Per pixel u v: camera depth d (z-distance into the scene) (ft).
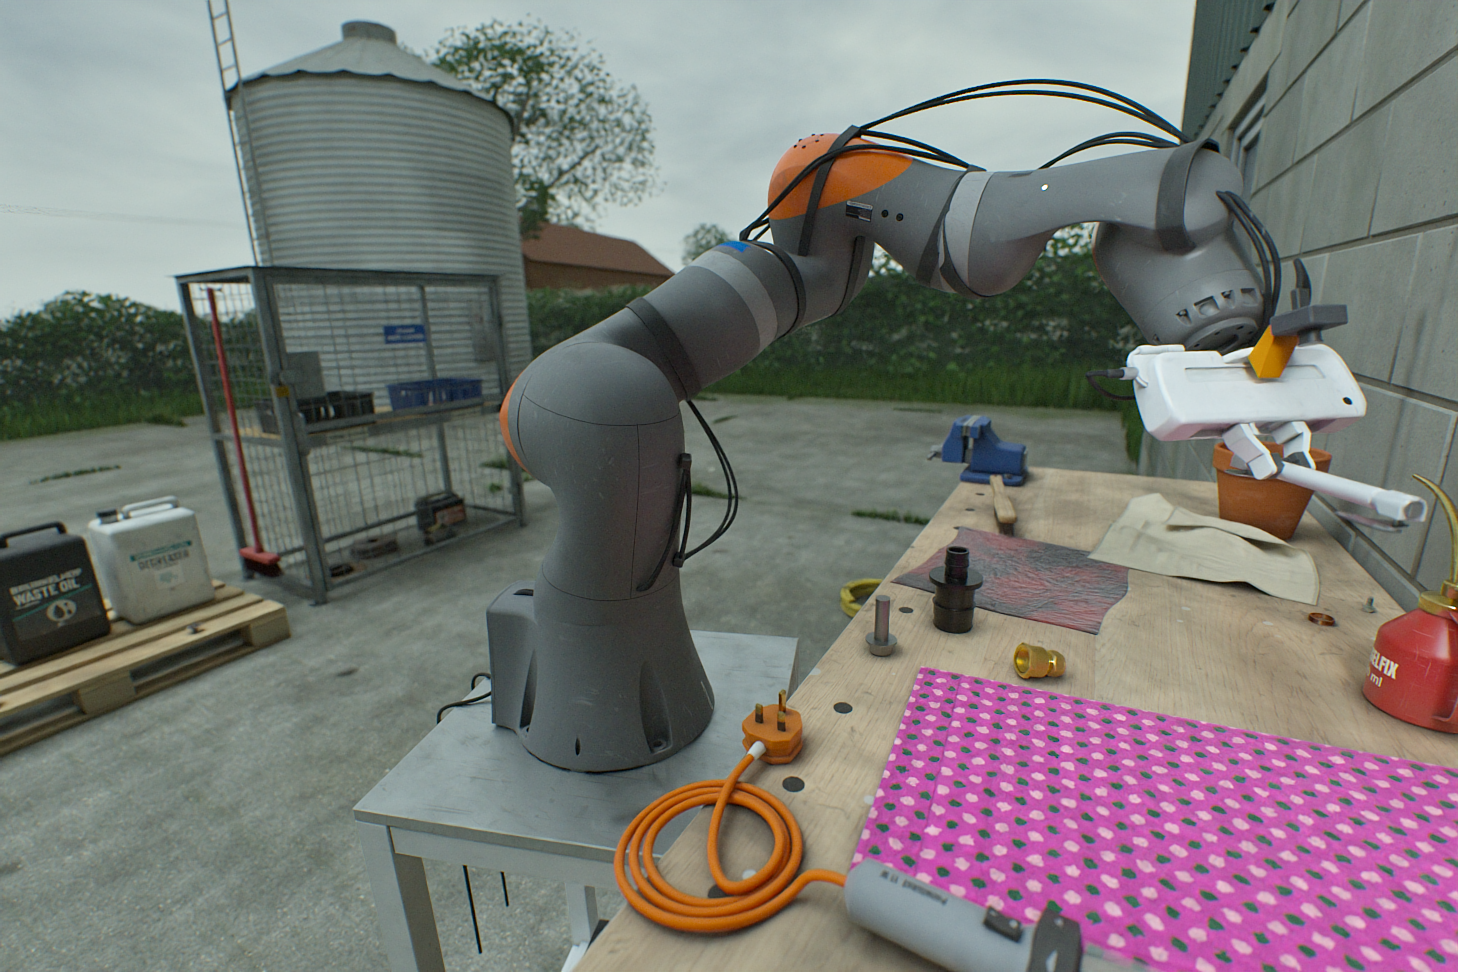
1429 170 2.836
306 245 26.368
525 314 33.339
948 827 1.557
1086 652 2.350
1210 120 10.065
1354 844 1.451
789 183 2.568
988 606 2.732
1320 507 3.758
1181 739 1.839
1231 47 8.378
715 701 2.660
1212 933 1.260
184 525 8.416
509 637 2.463
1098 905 1.334
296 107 24.982
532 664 2.421
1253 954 1.213
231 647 8.348
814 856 1.503
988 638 2.474
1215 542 3.258
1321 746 1.783
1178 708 2.004
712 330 2.372
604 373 2.041
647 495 2.092
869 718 2.011
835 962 1.251
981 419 4.848
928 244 2.380
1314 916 1.283
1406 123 3.112
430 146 26.787
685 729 2.384
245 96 25.599
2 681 6.843
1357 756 1.736
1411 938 1.223
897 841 1.521
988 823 1.564
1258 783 1.656
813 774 1.773
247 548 9.955
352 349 27.390
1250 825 1.522
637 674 2.286
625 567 2.175
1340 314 1.635
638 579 2.220
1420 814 1.525
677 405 2.190
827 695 2.138
